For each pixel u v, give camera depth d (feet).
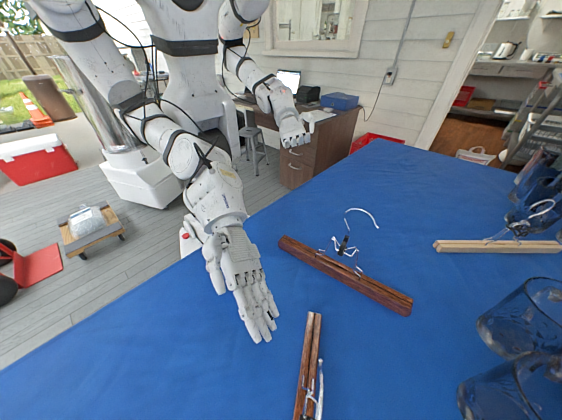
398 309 1.241
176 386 1.023
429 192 2.238
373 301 1.331
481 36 3.959
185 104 1.808
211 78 1.839
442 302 1.317
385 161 2.812
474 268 1.502
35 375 1.069
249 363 1.090
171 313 1.299
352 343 1.151
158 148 1.459
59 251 5.137
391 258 1.585
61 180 7.821
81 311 3.973
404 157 2.892
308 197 2.214
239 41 2.497
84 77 4.122
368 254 1.618
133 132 1.685
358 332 1.193
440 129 11.181
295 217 1.971
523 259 1.553
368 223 1.887
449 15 4.130
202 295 1.386
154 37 1.602
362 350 1.124
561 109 8.320
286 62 7.158
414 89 5.060
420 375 1.037
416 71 4.873
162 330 1.223
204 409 0.957
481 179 2.416
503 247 1.560
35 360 1.120
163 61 13.320
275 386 1.015
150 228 5.704
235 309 1.310
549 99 8.408
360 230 1.821
